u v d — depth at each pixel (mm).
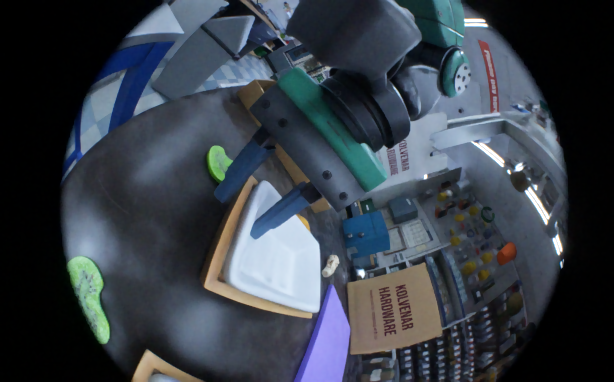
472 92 983
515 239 846
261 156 87
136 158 53
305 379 108
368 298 376
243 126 188
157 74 445
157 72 436
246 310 110
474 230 1611
